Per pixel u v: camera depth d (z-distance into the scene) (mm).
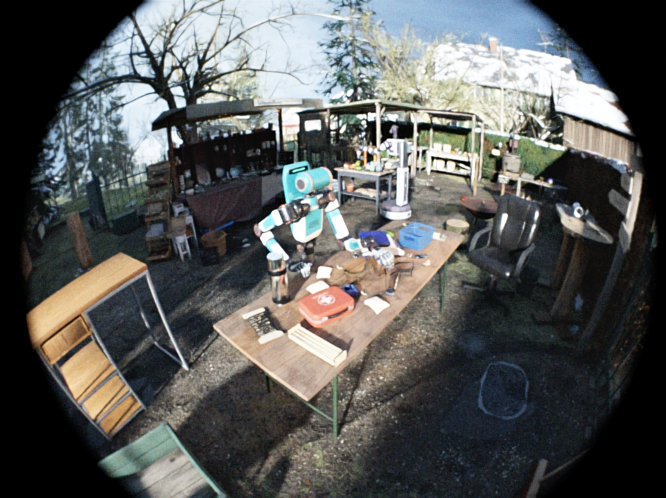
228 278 3346
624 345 1515
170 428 1021
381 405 1777
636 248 1387
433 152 8273
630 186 1139
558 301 2214
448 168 8387
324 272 1856
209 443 1438
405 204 4909
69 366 1247
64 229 6075
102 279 1410
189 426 1532
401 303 1583
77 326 1097
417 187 7129
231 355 2215
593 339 1940
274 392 1893
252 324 1420
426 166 9209
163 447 1023
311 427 1629
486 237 4250
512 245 2576
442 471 1252
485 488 1067
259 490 1178
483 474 1162
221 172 4841
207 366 2079
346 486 1231
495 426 1469
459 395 1774
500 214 2641
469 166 8505
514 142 6984
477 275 3238
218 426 1575
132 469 847
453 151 8278
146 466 925
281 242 4242
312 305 1456
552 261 3450
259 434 1557
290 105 4127
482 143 7716
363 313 1518
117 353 2052
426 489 1158
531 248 2325
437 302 2816
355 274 1831
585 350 1858
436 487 1158
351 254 2138
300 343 1294
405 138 9575
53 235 5679
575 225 1919
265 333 1349
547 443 1204
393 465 1344
